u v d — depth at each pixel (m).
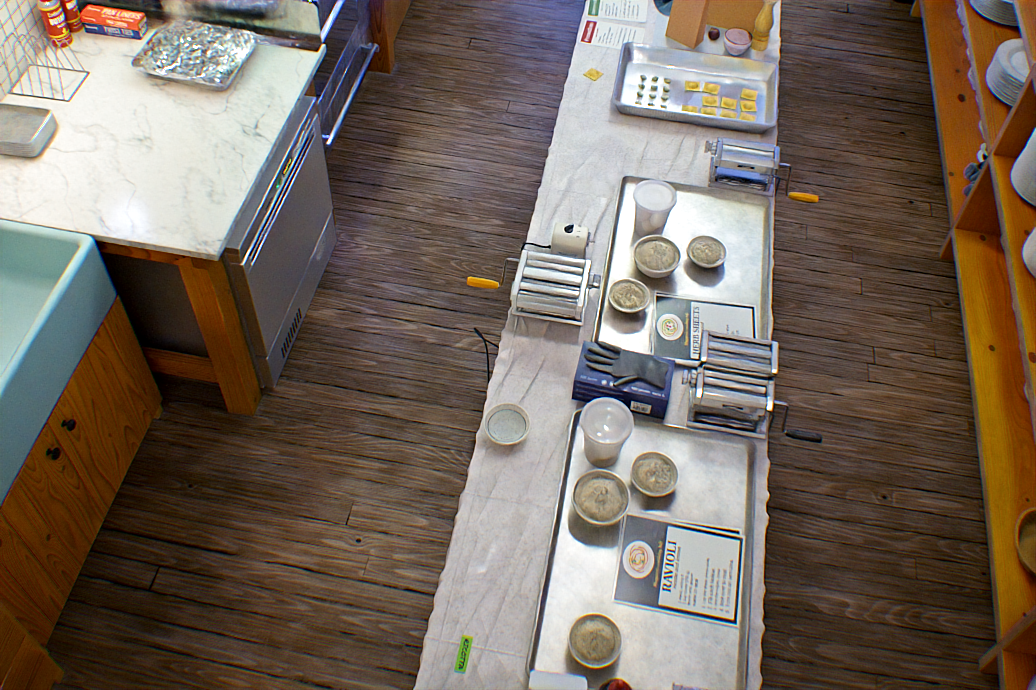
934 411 3.655
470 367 3.686
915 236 4.230
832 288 4.019
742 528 2.336
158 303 3.271
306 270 3.680
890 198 4.373
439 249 4.058
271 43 3.430
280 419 3.508
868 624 3.118
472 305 3.876
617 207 2.975
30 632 2.764
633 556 2.276
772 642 3.070
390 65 4.745
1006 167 3.670
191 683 2.903
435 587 3.138
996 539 3.127
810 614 3.134
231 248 2.987
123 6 3.471
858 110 4.754
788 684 2.986
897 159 4.541
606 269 2.811
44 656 2.721
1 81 3.169
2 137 3.003
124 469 3.232
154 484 3.321
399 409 3.555
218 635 3.003
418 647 3.013
